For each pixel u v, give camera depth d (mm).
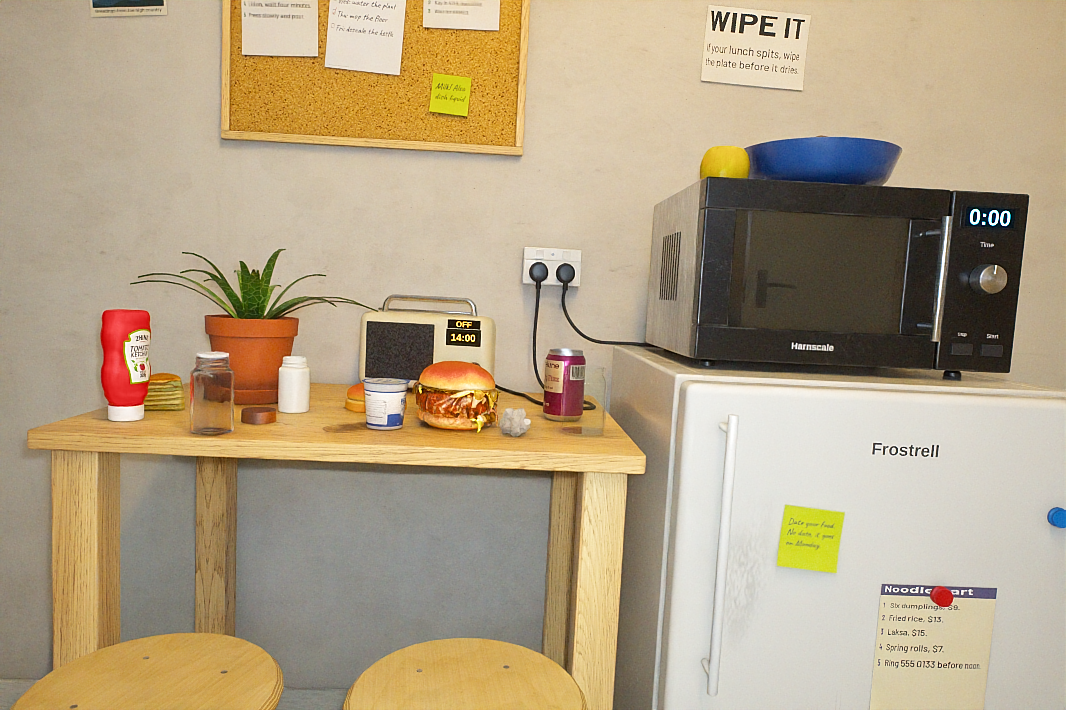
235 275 1454
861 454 878
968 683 908
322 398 1270
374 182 1446
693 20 1435
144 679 858
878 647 900
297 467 1494
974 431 879
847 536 887
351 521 1508
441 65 1417
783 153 1088
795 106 1457
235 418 1051
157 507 1493
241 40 1401
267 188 1440
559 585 1435
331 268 1459
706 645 894
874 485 882
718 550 843
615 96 1444
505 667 925
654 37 1436
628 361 1264
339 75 1413
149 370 1016
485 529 1518
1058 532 895
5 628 1506
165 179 1433
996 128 1474
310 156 1437
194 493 1492
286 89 1412
